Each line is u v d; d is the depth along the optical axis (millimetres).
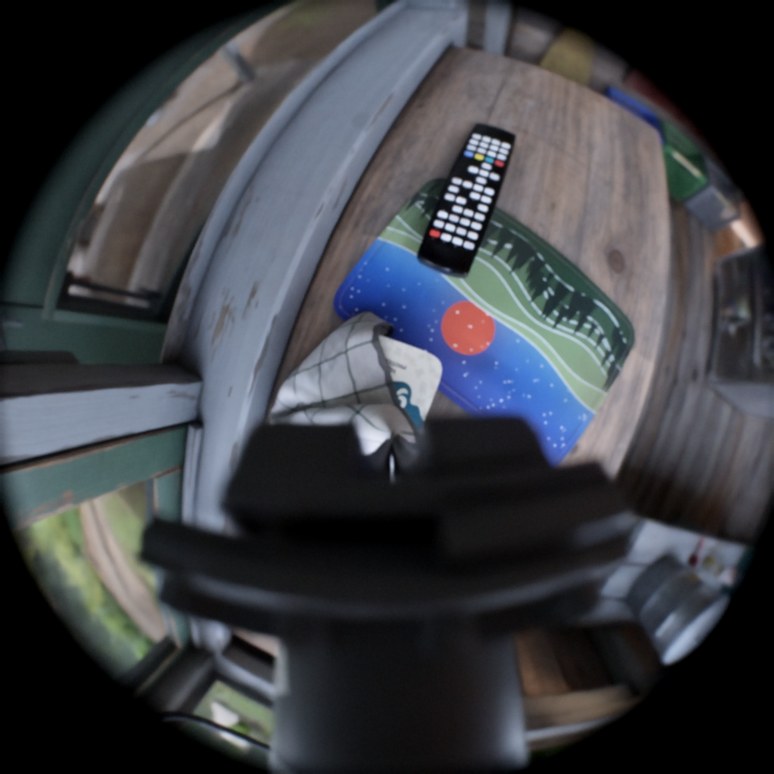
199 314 201
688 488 789
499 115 192
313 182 181
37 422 61
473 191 185
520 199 200
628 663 317
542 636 544
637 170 171
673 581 355
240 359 197
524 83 180
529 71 175
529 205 200
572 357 202
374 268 220
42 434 64
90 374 105
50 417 69
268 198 187
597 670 364
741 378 521
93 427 101
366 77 166
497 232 204
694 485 780
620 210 183
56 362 89
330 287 230
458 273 198
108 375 119
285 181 184
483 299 210
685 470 793
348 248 225
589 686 311
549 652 472
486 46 533
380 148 214
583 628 568
